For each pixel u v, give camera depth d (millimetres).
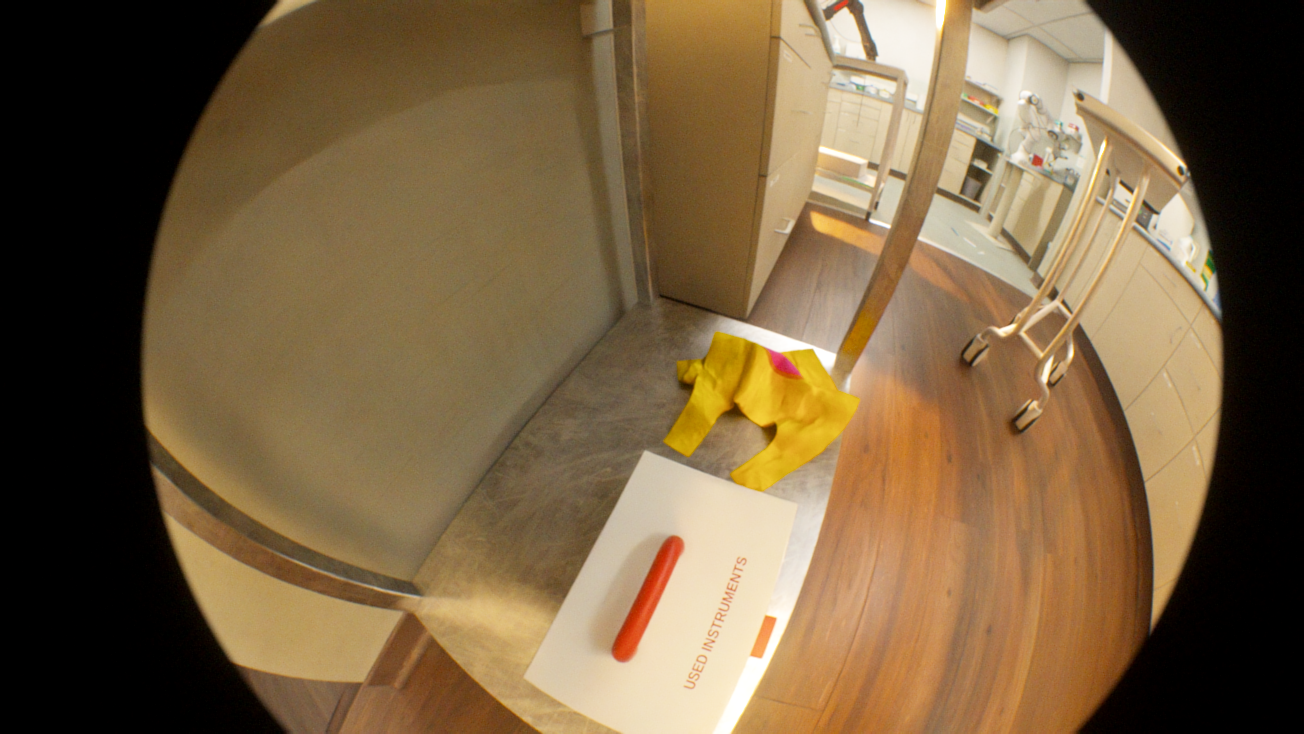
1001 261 1450
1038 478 486
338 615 161
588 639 204
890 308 974
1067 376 730
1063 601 219
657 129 500
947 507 504
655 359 545
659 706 162
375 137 150
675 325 603
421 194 230
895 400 711
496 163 298
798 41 379
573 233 483
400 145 180
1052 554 328
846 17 1802
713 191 552
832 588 436
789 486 389
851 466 601
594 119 403
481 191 299
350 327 203
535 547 331
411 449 310
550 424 456
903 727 202
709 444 436
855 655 340
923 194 272
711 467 412
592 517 363
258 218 70
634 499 301
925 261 1260
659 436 445
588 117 390
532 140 327
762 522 282
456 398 371
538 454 421
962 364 791
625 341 575
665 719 153
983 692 180
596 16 277
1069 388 684
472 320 362
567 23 251
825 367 529
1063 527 360
